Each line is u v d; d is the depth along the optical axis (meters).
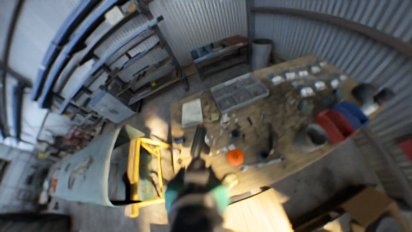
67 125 2.712
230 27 1.782
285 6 0.856
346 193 0.453
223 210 0.070
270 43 1.403
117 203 0.534
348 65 0.521
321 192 0.601
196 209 0.063
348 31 0.379
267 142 0.421
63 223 0.976
